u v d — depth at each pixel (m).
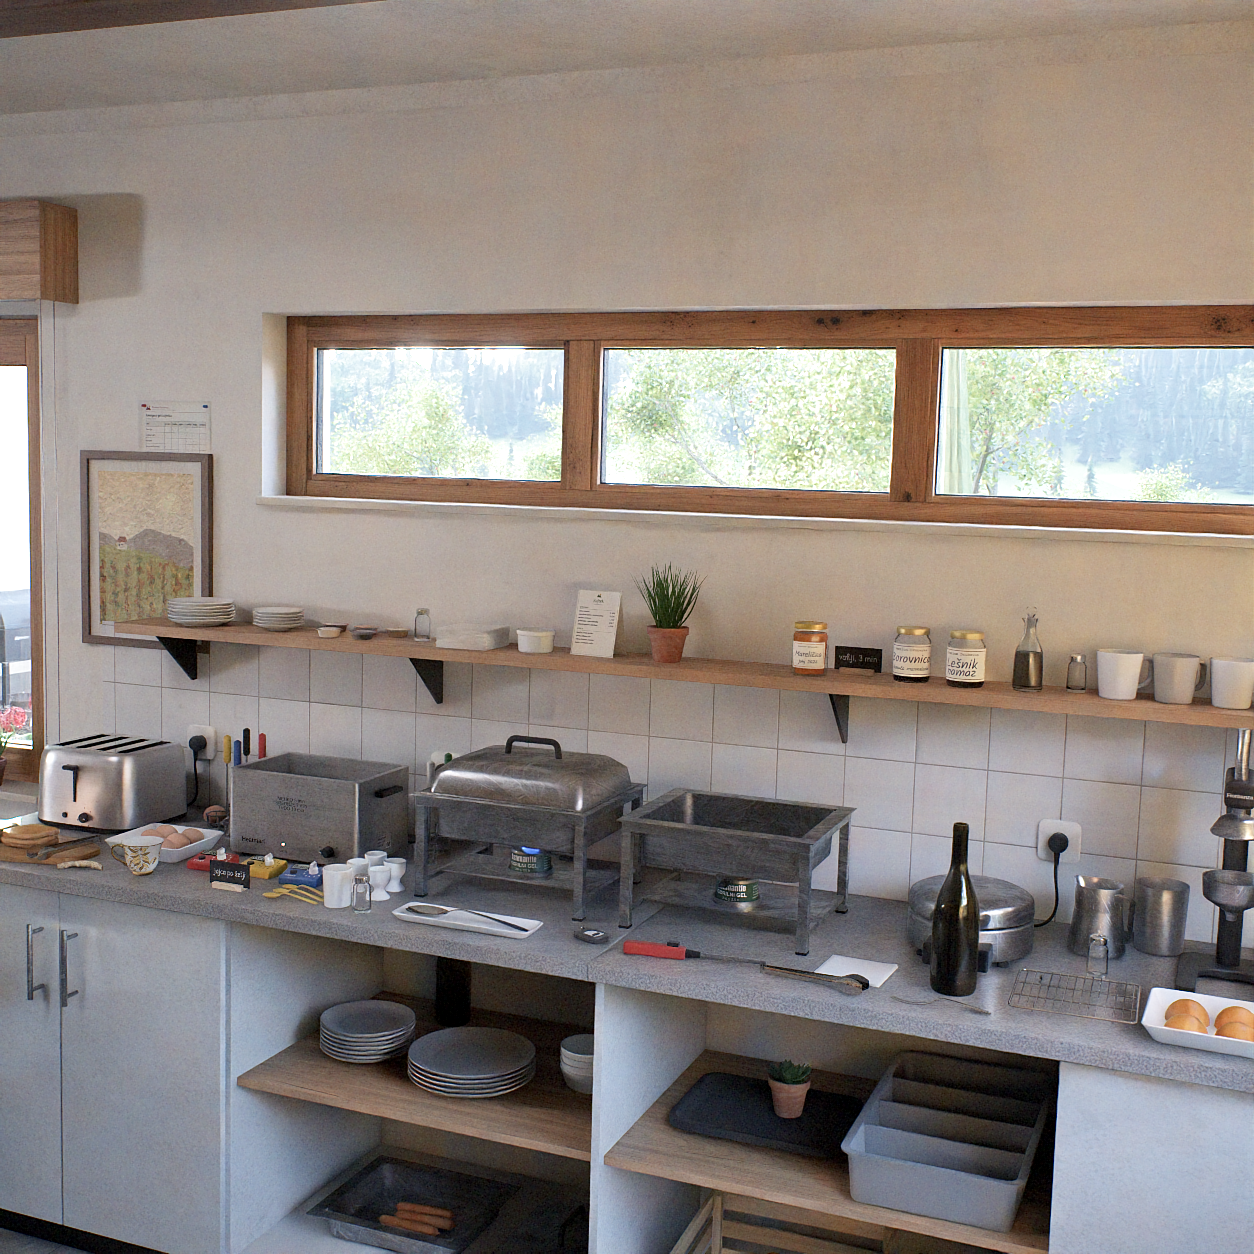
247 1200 3.280
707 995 2.699
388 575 3.656
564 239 3.405
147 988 3.231
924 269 3.110
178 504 3.859
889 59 3.068
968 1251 3.249
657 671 3.198
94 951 3.277
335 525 3.700
